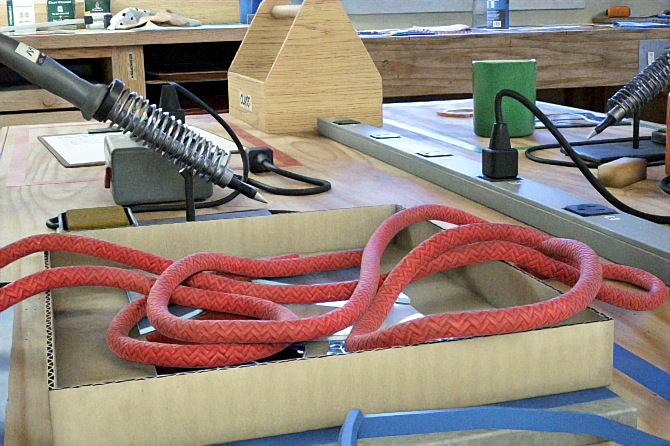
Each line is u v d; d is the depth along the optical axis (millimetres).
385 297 486
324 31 1376
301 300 523
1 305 468
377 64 2815
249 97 1476
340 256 591
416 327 391
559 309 407
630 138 1222
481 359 400
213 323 437
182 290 511
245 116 1521
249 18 3100
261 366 375
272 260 571
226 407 374
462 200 890
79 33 2596
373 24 3527
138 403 364
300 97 1385
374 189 954
